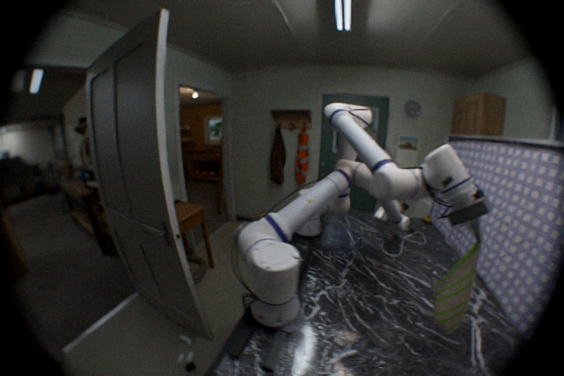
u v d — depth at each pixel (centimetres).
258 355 48.7
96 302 111.4
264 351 50.4
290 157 246.4
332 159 228.5
